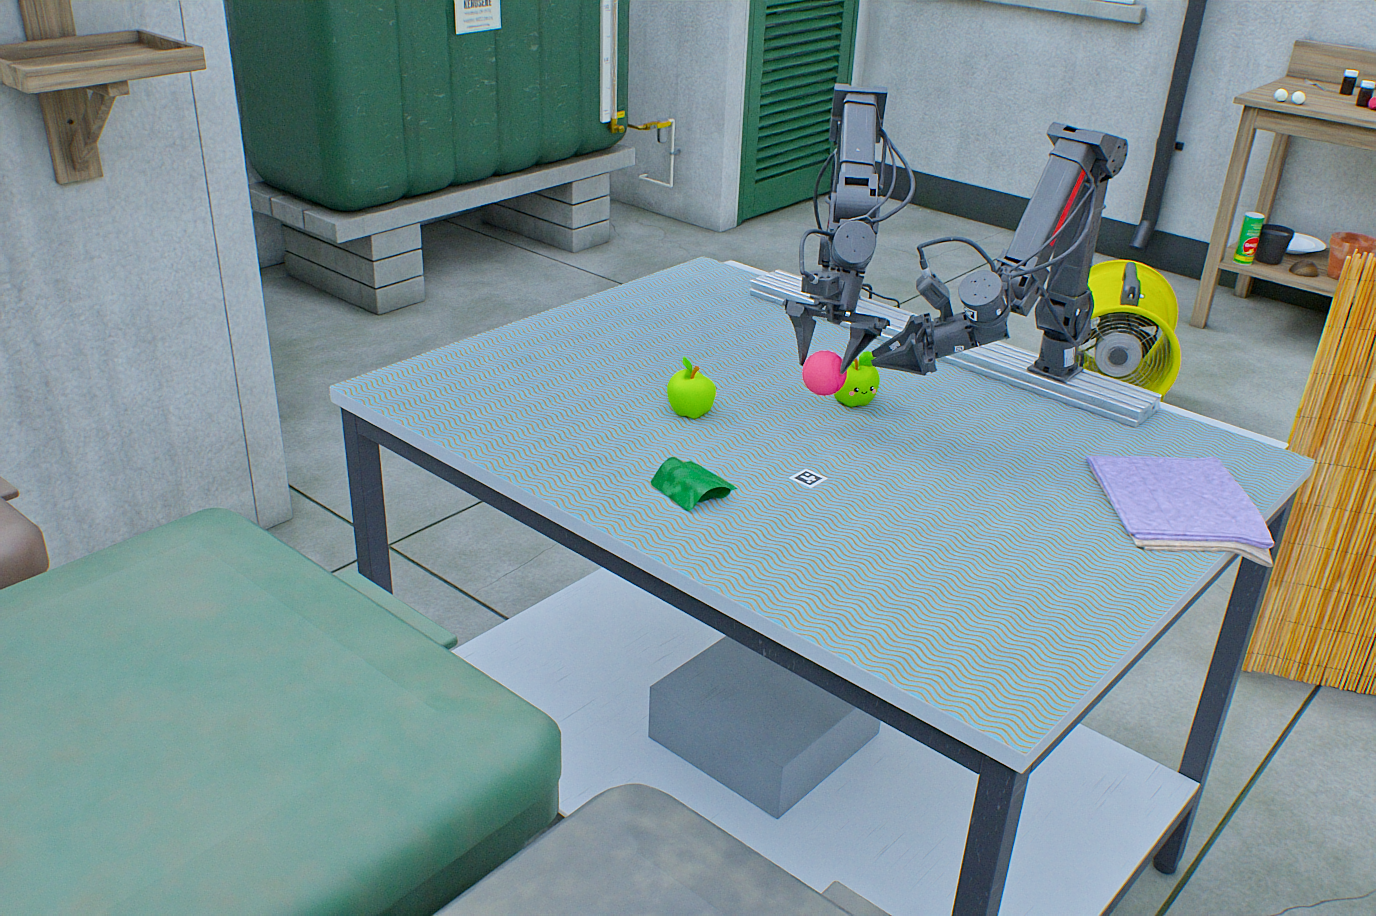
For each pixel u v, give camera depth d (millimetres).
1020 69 5395
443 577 3093
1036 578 1615
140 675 1129
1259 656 2857
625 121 5105
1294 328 4761
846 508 1752
